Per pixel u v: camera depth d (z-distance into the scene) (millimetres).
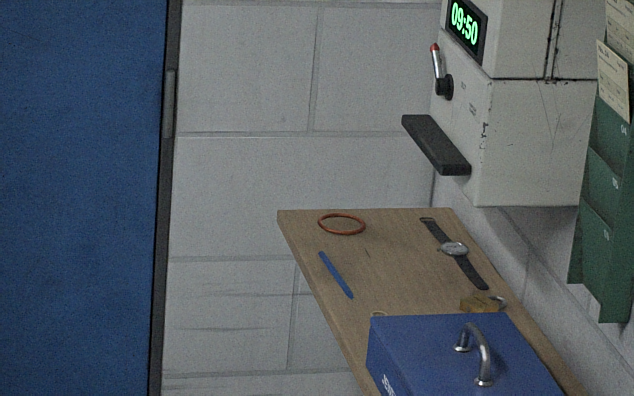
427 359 1873
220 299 2539
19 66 2319
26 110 2347
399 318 1962
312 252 2272
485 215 2321
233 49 2381
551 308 2087
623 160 1798
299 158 2474
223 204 2476
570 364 2028
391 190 2530
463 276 2242
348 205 2524
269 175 2474
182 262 2499
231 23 2364
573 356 2018
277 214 2396
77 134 2380
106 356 2535
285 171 2477
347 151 2487
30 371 2516
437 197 2528
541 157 1934
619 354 1886
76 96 2356
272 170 2472
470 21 1932
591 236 1880
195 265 2506
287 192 2492
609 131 1824
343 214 2389
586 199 1898
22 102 2341
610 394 1911
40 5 2290
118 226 2452
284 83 2420
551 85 1899
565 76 1898
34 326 2487
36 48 2314
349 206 2525
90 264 2467
